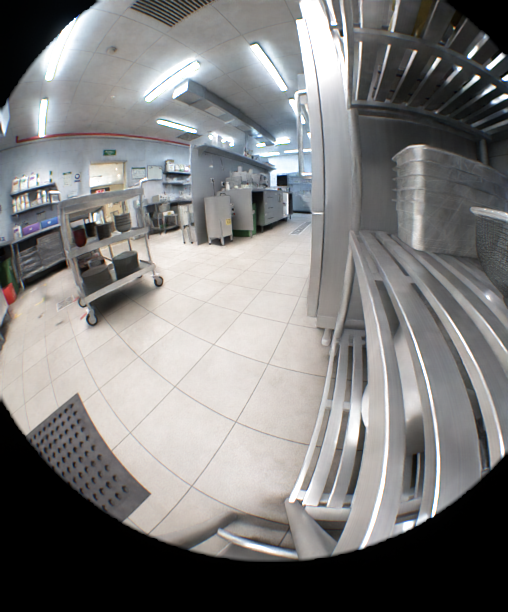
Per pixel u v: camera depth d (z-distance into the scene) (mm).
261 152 6504
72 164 1585
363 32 79
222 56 1143
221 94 2097
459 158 166
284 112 3000
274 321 952
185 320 936
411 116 286
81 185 1951
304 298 1169
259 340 809
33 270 936
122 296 1122
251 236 2948
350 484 142
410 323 104
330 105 406
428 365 64
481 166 140
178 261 1952
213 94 2013
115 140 2398
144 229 1130
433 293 135
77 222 2033
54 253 1397
